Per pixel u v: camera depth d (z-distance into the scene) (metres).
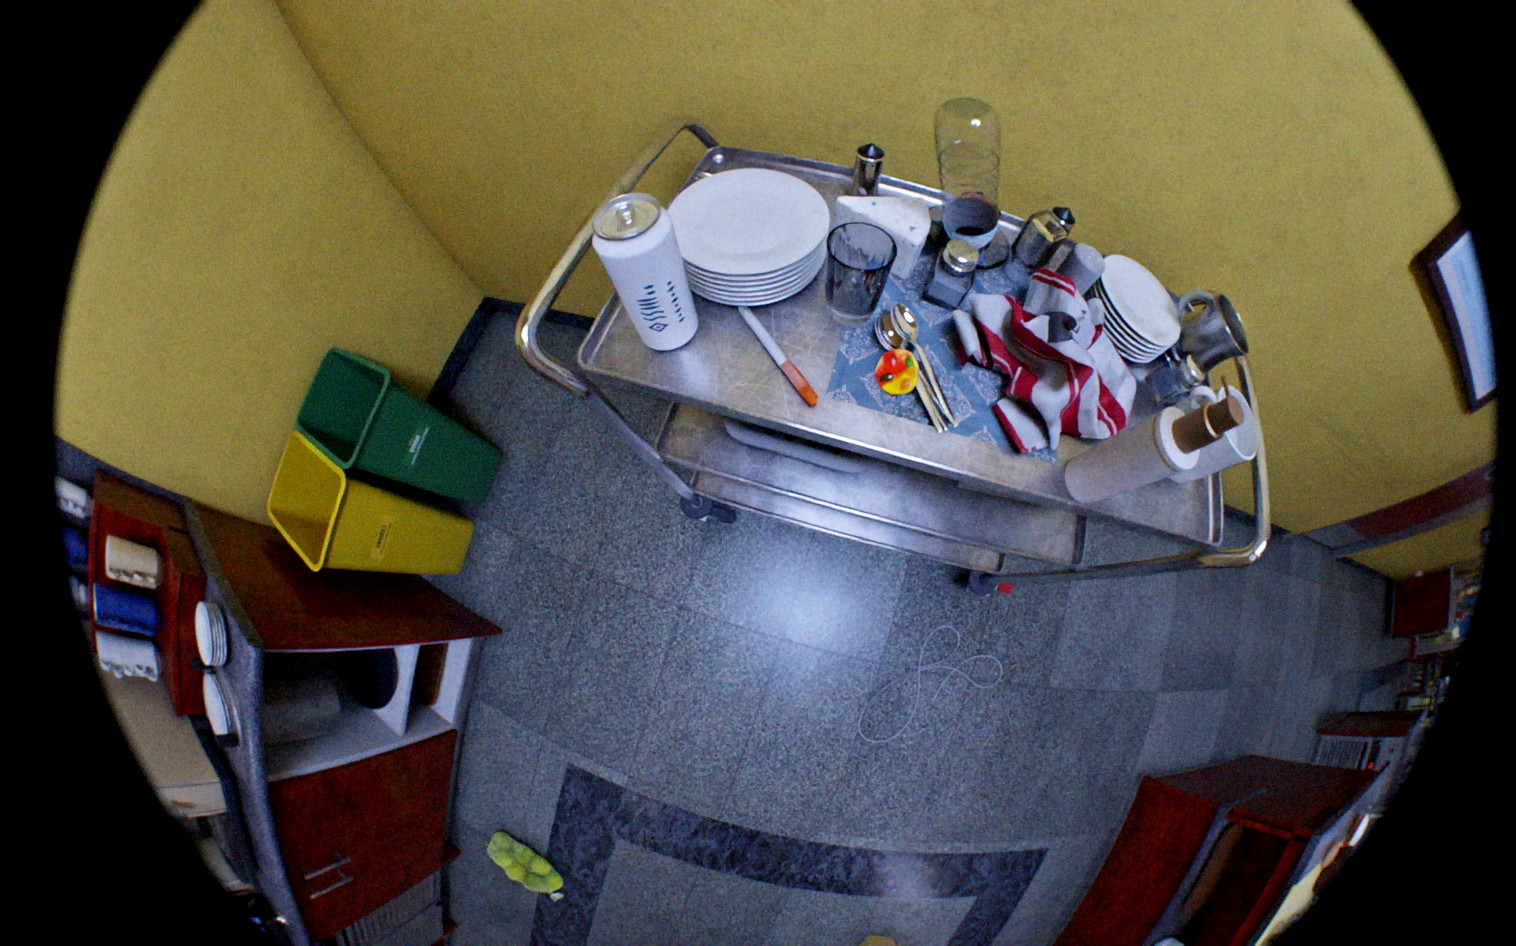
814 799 0.936
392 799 0.524
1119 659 1.038
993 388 0.418
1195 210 0.381
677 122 0.482
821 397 0.414
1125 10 0.201
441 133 0.631
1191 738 0.866
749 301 0.434
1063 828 0.817
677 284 0.351
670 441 0.737
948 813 0.895
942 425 0.397
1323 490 0.688
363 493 0.719
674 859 0.843
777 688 1.065
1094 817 0.813
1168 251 0.473
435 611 0.935
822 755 0.990
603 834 0.863
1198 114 0.257
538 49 0.447
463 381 1.402
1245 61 0.146
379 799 0.479
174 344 0.266
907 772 0.960
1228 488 1.006
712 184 0.436
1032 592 1.143
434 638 0.782
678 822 0.899
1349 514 0.670
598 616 1.129
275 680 0.341
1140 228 0.469
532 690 1.033
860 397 0.414
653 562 1.190
